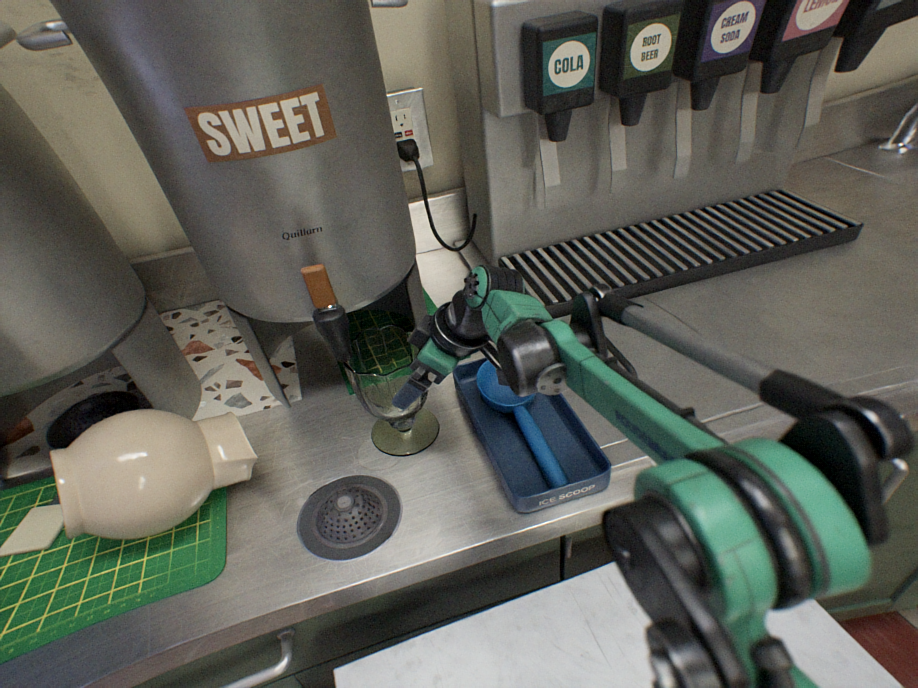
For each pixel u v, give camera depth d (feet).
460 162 3.285
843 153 3.873
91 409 2.513
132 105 1.624
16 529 2.136
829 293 2.677
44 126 2.637
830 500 0.663
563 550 2.280
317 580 1.868
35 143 1.826
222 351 2.886
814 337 2.455
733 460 0.709
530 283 2.985
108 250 2.074
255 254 1.877
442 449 2.240
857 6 2.415
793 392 0.762
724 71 2.341
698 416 2.153
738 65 2.343
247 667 2.121
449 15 2.561
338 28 1.590
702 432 0.861
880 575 3.581
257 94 1.545
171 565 1.962
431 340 1.766
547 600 1.921
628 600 1.893
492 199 2.844
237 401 2.579
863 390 2.204
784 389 0.775
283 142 1.643
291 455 2.303
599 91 2.414
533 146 2.722
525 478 2.076
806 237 2.893
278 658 2.151
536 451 2.080
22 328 1.832
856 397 0.695
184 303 3.245
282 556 1.951
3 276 1.745
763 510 0.653
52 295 1.858
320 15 1.532
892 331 2.437
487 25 2.168
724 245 3.066
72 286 1.906
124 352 2.137
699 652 0.564
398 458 2.229
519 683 1.739
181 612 1.840
